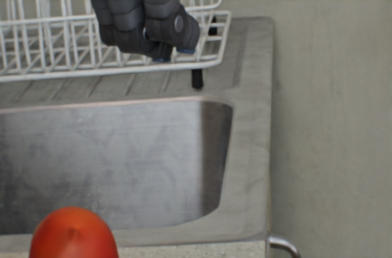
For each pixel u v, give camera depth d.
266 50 1.291
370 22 1.497
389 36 1.498
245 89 1.131
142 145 1.132
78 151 1.139
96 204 1.146
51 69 1.211
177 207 1.138
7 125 1.143
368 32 1.500
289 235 1.568
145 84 1.222
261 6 1.506
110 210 1.145
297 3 1.501
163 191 1.137
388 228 1.553
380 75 1.510
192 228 0.770
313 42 1.509
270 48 1.304
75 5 1.529
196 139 1.125
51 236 0.577
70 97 1.196
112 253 0.586
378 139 1.528
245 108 1.060
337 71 1.514
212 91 1.135
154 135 1.129
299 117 1.532
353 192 1.547
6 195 1.154
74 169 1.143
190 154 1.129
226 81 1.202
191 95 1.127
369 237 1.558
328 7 1.498
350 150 1.535
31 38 1.410
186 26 0.659
